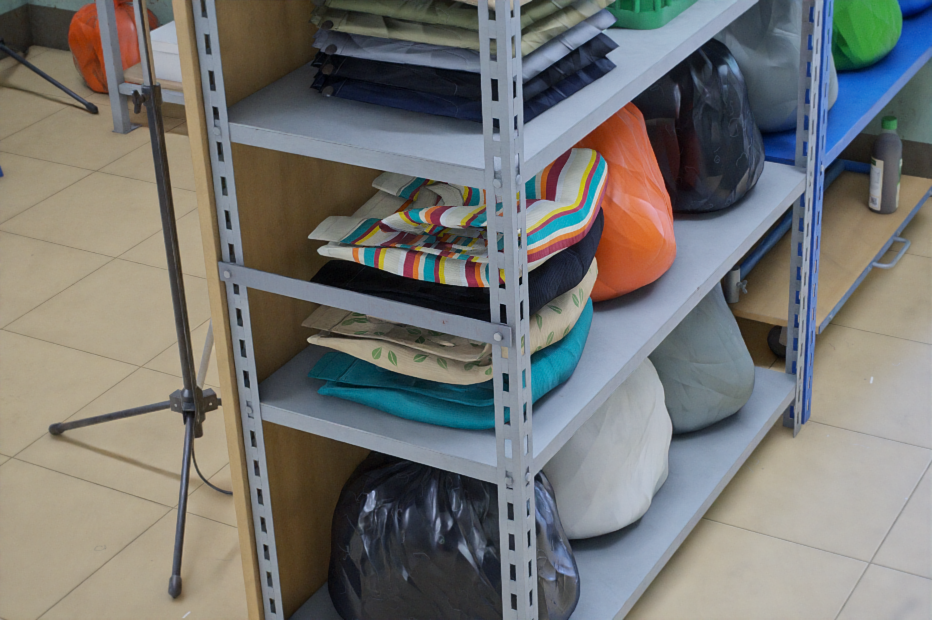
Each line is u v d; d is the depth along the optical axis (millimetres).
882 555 3073
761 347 3744
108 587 3091
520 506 2369
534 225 2316
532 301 2344
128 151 4876
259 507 2633
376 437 2452
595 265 2596
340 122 2321
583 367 2590
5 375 3782
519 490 2357
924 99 4279
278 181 2539
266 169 2507
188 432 3245
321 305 2597
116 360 3819
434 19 2254
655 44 2537
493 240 2200
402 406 2480
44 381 3751
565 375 2526
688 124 2945
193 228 4407
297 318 2654
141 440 3521
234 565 3132
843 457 3354
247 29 2402
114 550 3189
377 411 2504
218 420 3577
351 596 2698
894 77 3581
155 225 4433
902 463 3327
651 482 2946
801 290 3273
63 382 3744
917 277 3998
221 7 2342
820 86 3140
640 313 2730
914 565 3044
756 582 3021
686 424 3179
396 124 2306
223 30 2356
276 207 2547
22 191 4661
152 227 4423
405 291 2436
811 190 3205
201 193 2404
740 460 3164
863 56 3571
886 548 3091
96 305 4055
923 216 4281
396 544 2610
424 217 2365
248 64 2420
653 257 2697
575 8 2363
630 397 2885
